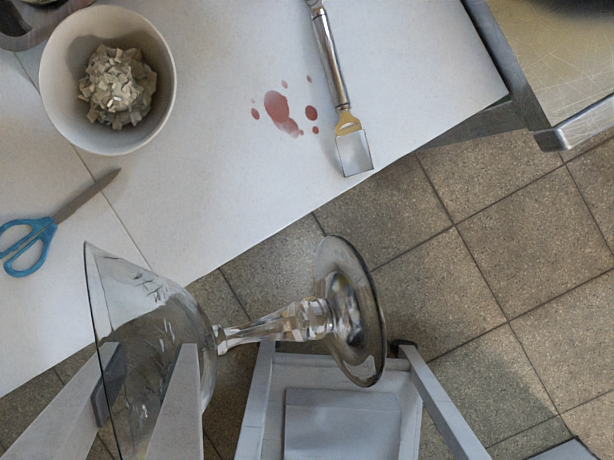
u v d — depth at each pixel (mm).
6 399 1591
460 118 524
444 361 1408
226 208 569
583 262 1318
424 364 1204
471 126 702
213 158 561
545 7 461
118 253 593
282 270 1415
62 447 156
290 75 536
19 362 634
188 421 163
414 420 1222
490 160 1300
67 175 583
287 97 540
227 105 549
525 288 1347
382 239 1368
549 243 1320
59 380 1558
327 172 549
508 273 1345
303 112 541
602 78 466
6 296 620
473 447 833
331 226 1377
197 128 557
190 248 582
